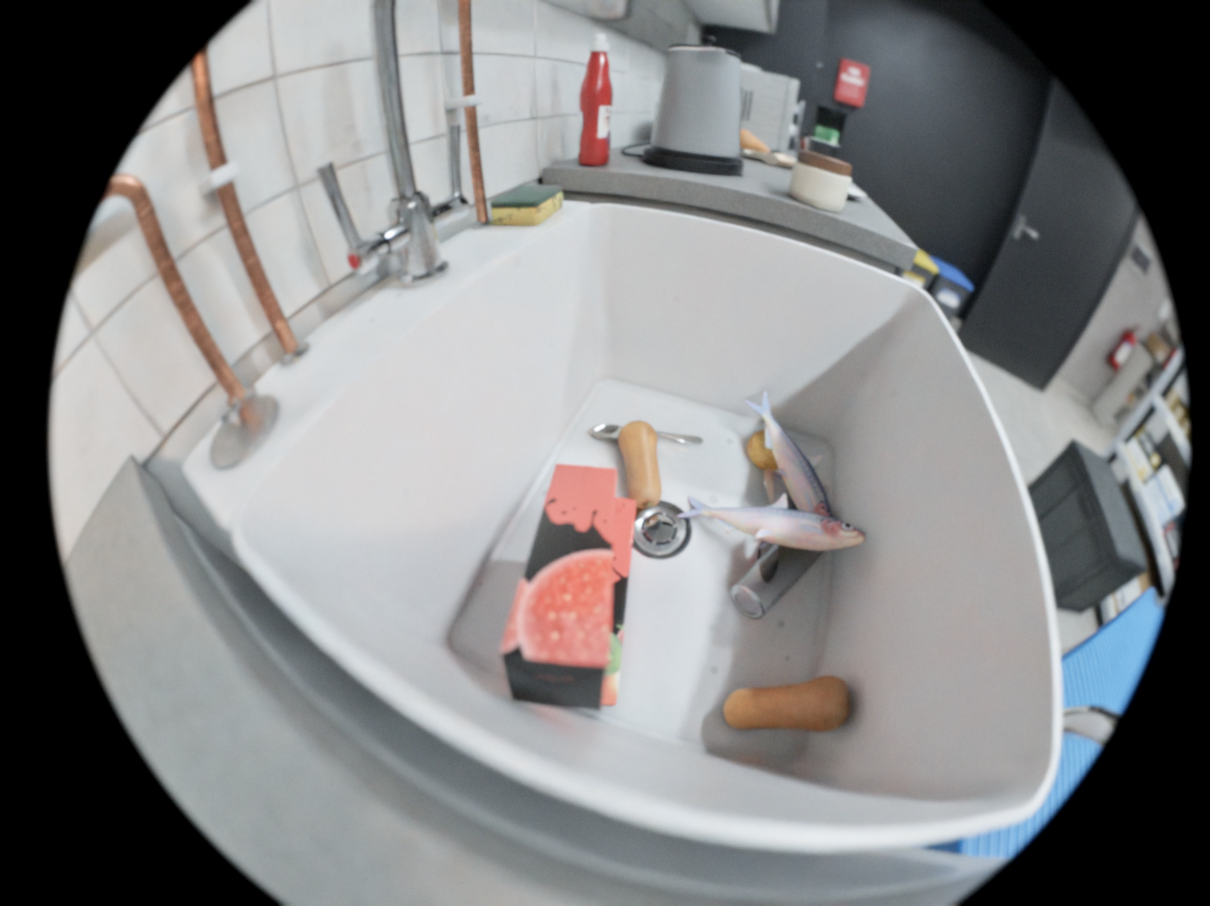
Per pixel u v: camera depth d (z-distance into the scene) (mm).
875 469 428
